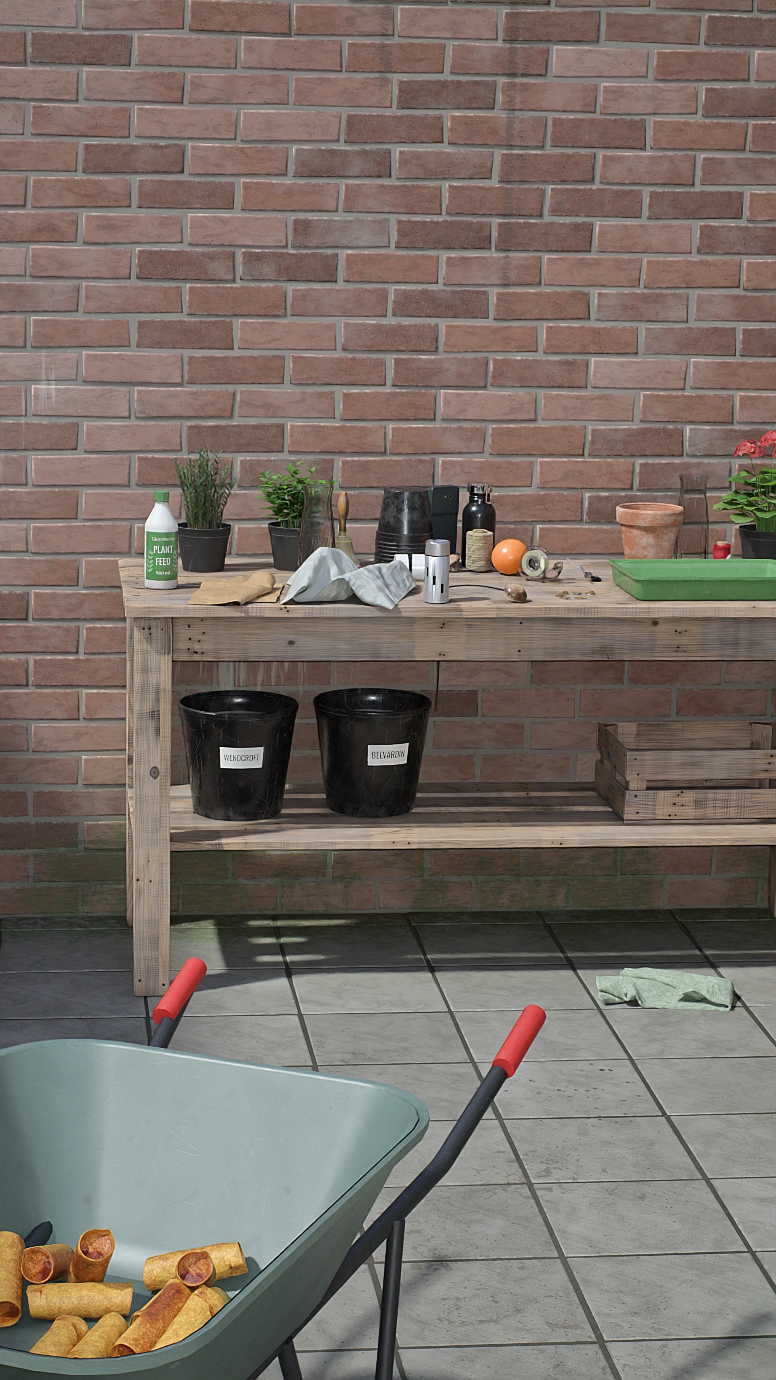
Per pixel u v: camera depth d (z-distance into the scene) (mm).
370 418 5927
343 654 5424
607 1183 4567
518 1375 3846
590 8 5811
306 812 5782
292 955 5812
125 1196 3404
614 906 6224
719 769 5707
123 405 5857
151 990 5505
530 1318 4036
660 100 5867
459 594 5532
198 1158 3391
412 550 5783
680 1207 4472
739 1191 4544
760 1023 5433
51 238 5768
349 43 5762
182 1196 3380
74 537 5900
